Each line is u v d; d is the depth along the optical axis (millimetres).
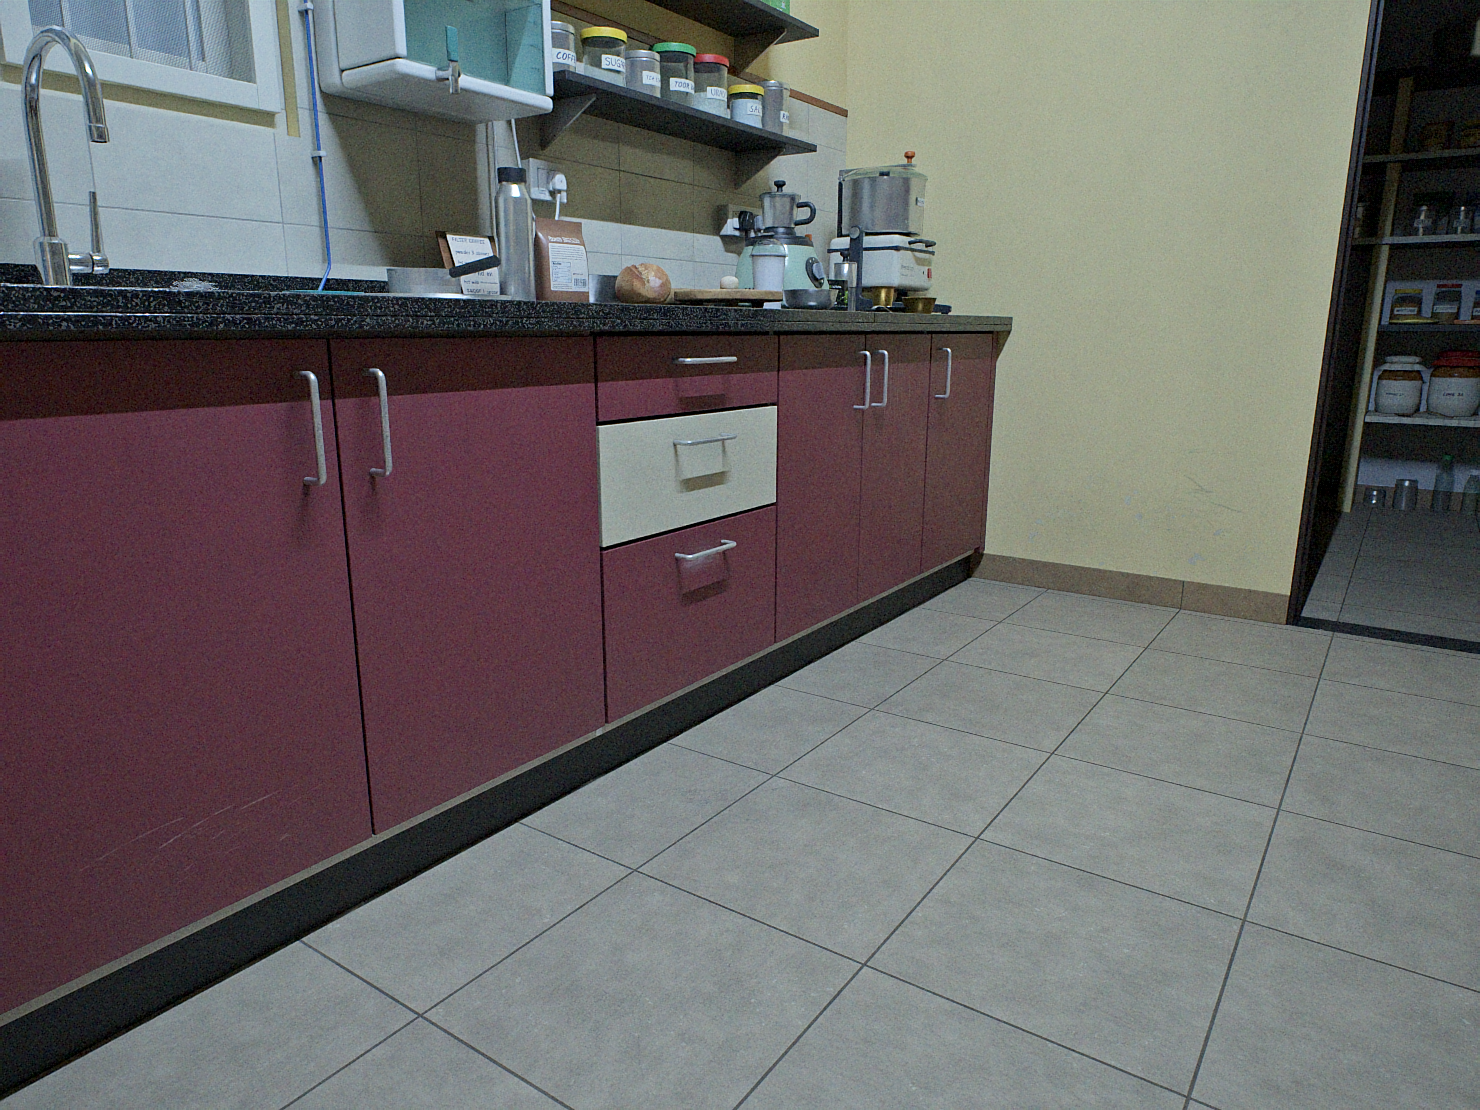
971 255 3086
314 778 1265
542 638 1576
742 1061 1111
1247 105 2585
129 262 1521
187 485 1083
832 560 2357
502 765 1540
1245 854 1553
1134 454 2916
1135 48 2711
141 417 1034
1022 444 3106
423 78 1645
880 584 2598
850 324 2198
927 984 1243
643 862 1525
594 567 1656
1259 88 2562
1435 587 3175
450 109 1858
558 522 1571
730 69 2689
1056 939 1336
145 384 1033
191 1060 1108
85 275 1463
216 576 1124
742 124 2447
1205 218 2692
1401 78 4089
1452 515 4417
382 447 1283
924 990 1232
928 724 2061
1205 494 2824
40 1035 1081
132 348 1018
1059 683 2302
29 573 968
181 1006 1196
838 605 2415
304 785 1254
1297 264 2588
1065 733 2018
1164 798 1739
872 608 2697
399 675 1354
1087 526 3037
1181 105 2673
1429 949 1315
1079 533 3055
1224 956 1300
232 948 1257
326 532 1232
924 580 2973
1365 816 1676
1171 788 1777
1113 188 2812
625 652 1755
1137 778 1816
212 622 1127
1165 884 1469
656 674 1840
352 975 1256
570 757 1748
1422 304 4463
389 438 1246
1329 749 1944
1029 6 2849
